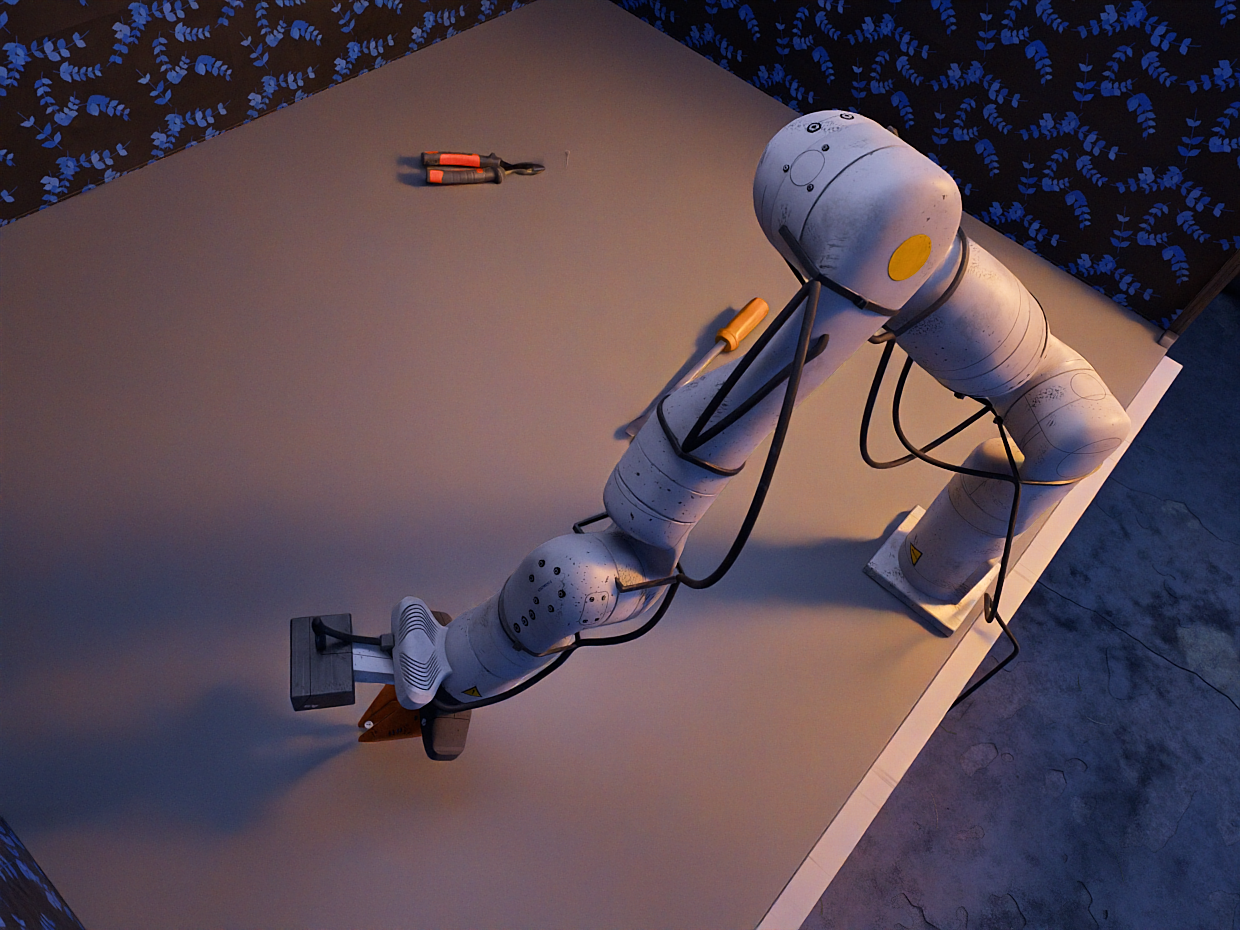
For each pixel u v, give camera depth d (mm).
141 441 1036
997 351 631
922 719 964
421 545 1005
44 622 900
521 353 1189
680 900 827
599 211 1376
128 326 1131
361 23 1438
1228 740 1820
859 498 1121
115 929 758
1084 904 1597
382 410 1106
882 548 1061
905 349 656
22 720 844
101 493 991
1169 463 2241
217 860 797
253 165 1336
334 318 1182
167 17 1197
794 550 1064
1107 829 1680
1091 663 1884
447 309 1218
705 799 883
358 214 1303
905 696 974
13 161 1160
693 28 1650
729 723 931
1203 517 2153
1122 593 1997
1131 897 1613
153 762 838
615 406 1157
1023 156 1377
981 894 1583
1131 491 2173
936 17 1345
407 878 808
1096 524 2101
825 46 1493
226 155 1341
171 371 1099
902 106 1463
